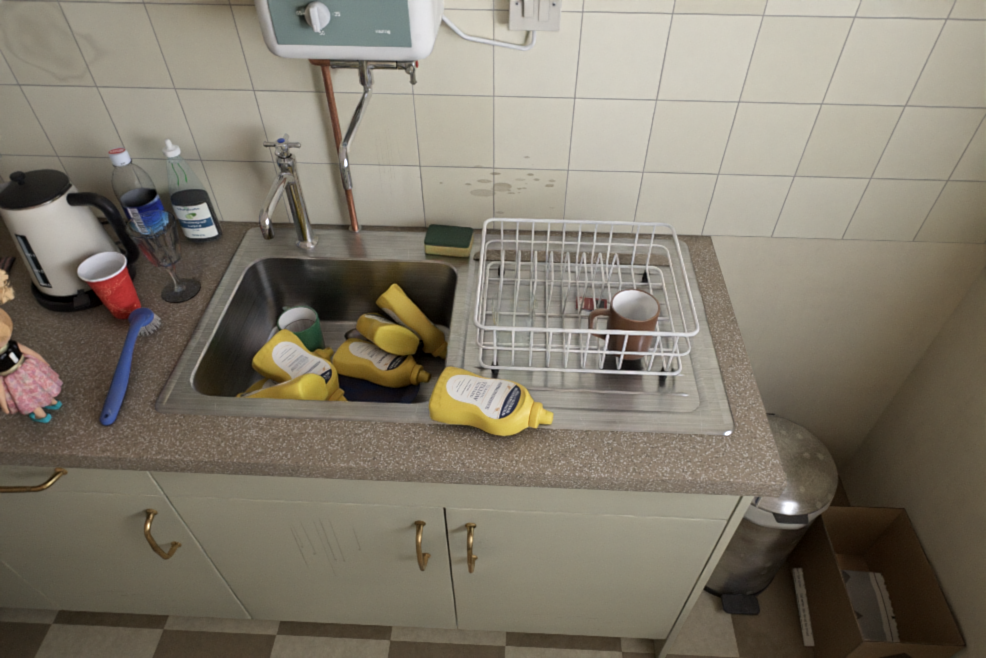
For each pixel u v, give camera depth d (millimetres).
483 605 1431
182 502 1160
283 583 1395
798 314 1547
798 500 1415
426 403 1058
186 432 1018
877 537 1758
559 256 1335
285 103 1216
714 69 1134
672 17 1075
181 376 1097
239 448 997
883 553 1733
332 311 1420
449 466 975
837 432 1869
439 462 980
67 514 1213
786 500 1415
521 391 1008
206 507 1169
